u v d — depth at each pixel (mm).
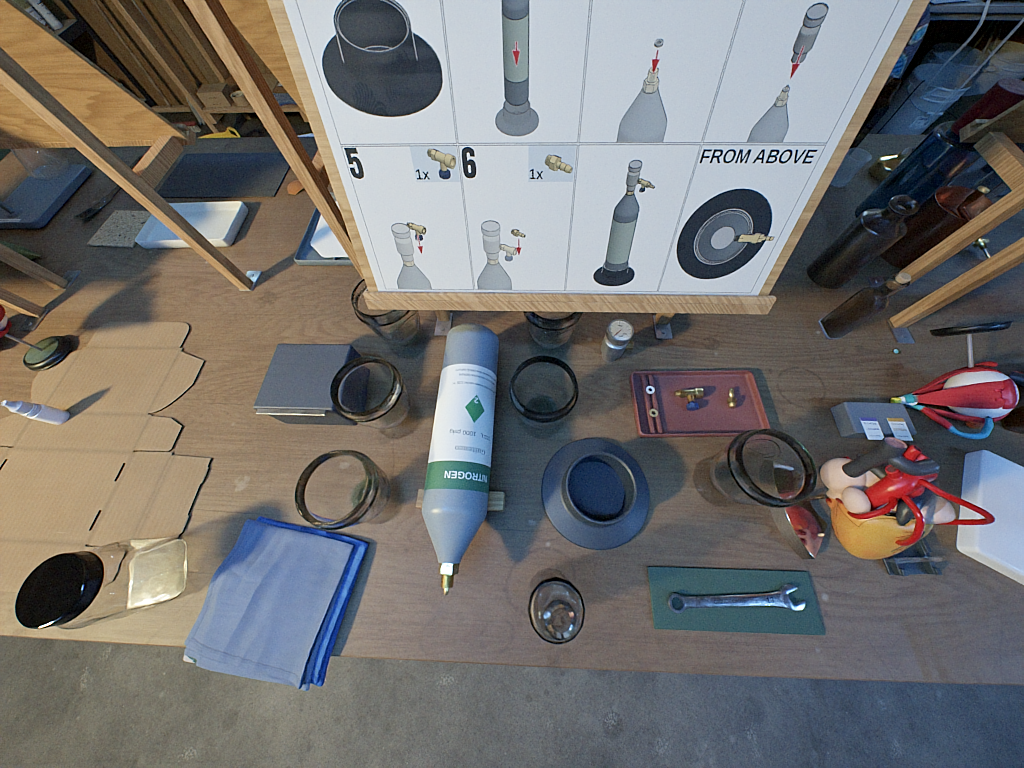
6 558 458
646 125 261
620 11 219
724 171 280
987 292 611
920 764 974
